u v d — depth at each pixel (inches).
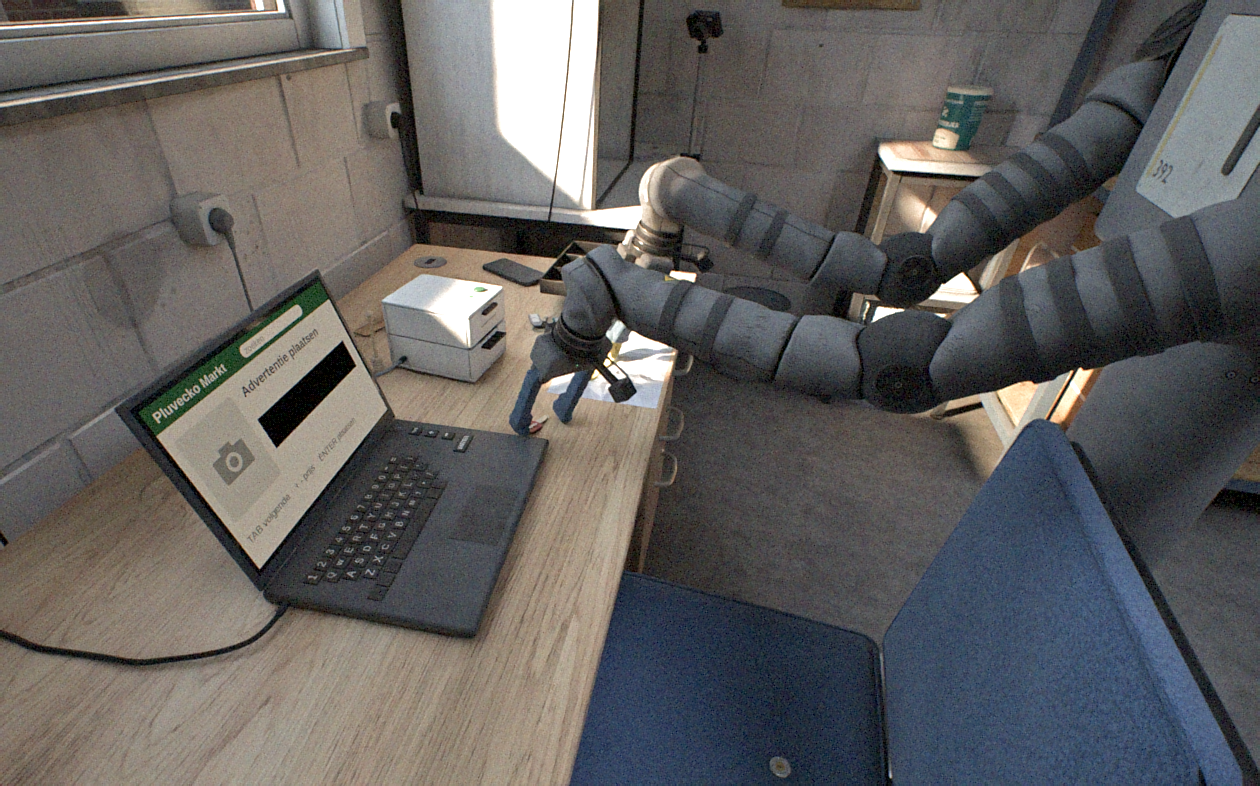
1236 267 16.32
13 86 31.69
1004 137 80.39
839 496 75.76
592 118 57.84
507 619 25.91
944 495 76.23
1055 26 73.05
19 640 24.49
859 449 83.48
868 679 35.85
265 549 26.29
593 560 28.61
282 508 27.44
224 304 44.54
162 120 37.48
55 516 30.38
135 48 37.58
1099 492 24.25
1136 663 17.79
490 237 92.25
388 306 39.51
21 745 21.41
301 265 52.00
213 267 43.03
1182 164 23.86
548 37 54.98
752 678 35.62
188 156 39.65
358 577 26.73
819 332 23.93
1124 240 18.31
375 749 21.48
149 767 20.88
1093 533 21.35
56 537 29.26
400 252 67.44
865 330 23.85
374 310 49.59
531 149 60.79
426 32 57.19
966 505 74.83
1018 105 78.02
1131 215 26.74
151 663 23.68
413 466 32.83
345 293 58.76
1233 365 23.79
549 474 33.52
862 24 77.29
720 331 25.55
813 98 82.95
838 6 76.31
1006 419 78.25
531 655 24.55
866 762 31.81
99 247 35.19
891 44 77.70
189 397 23.84
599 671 35.52
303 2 50.55
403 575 26.86
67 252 33.31
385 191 62.63
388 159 62.23
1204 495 27.02
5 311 30.86
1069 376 69.56
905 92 80.11
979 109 73.83
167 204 38.76
